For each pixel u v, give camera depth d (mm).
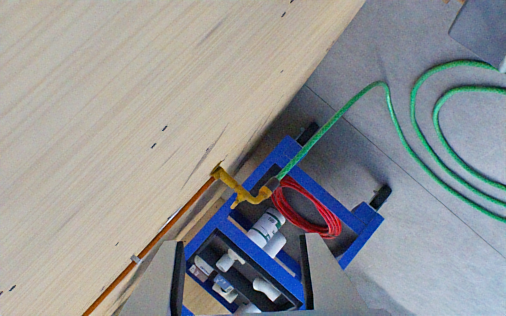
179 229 3209
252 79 1373
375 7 2307
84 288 1668
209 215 4217
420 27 2243
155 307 229
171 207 1999
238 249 2798
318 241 255
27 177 598
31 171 595
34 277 992
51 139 574
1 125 461
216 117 1348
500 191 2563
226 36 853
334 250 3240
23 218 690
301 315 197
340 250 3201
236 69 1113
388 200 3091
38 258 912
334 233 3096
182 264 254
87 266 1402
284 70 1770
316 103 2915
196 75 878
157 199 1552
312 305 233
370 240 3455
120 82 618
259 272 2783
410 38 2305
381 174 2981
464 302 3299
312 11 1363
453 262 3111
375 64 2507
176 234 3316
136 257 2091
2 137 479
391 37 2358
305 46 1761
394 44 2373
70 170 704
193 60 799
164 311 227
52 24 410
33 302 1160
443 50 2250
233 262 3063
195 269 3337
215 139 1627
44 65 446
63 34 434
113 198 1052
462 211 2799
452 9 2108
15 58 403
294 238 3430
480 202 2684
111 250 1545
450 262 3127
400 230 3207
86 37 470
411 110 2530
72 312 1869
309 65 2354
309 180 2899
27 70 430
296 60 1838
